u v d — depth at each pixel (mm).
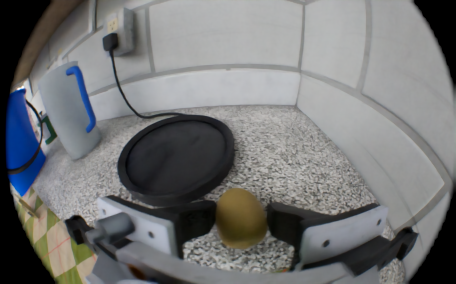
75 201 92
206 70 302
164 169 146
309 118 287
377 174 113
